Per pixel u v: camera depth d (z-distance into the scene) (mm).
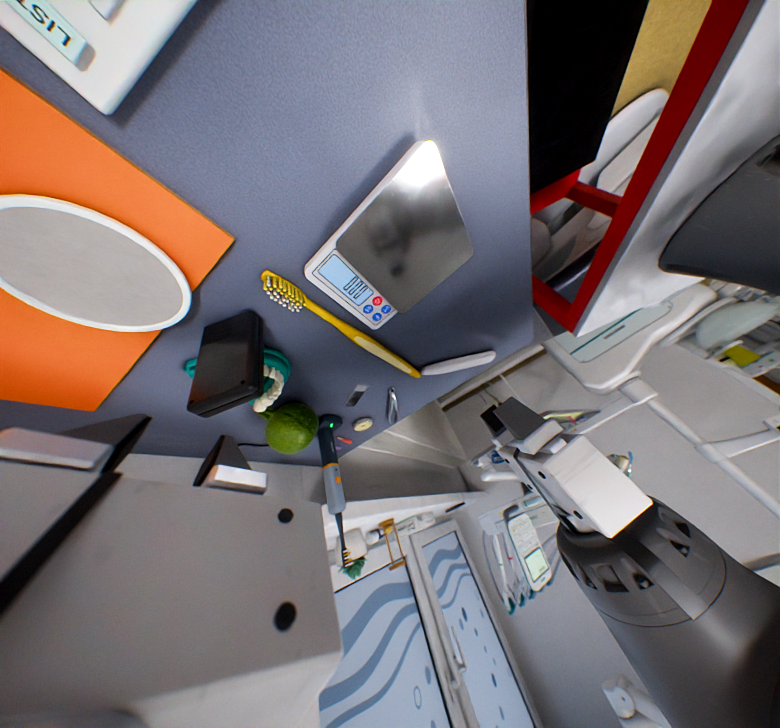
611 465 167
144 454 417
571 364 1372
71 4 124
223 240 220
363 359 418
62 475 70
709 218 393
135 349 269
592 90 598
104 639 51
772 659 141
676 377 1699
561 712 1407
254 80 166
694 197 380
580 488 166
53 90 146
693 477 1493
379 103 192
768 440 940
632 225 397
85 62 137
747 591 157
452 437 1840
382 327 375
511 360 2174
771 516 1320
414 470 1319
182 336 280
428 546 1444
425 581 1207
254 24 151
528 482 258
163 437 399
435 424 1597
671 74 919
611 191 942
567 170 725
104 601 55
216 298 261
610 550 181
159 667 52
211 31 148
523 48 198
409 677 871
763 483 1370
